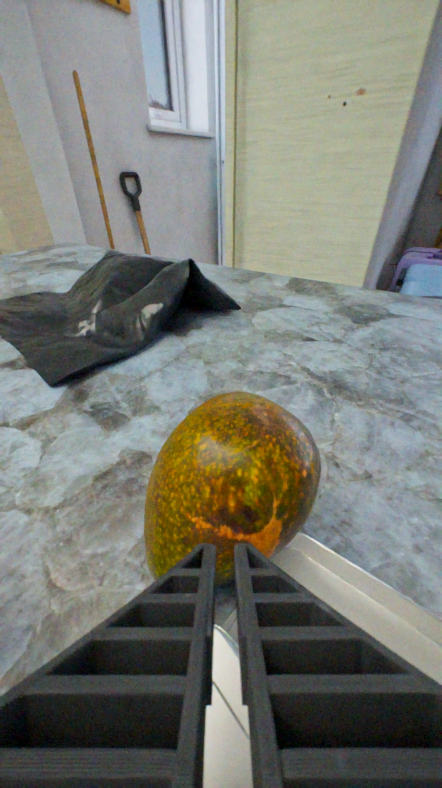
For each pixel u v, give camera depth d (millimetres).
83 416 247
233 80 523
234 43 497
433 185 2253
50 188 1210
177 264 363
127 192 1657
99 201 1570
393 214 699
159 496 119
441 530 165
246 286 513
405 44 424
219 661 101
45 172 1178
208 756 87
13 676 120
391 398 259
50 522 172
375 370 295
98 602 140
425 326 373
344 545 159
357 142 503
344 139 510
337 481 191
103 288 415
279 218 627
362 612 135
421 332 360
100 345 313
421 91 490
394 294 468
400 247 2244
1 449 219
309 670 53
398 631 129
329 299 456
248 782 83
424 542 159
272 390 271
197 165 2107
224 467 108
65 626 133
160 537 118
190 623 63
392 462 203
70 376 281
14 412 253
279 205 615
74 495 186
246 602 62
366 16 428
